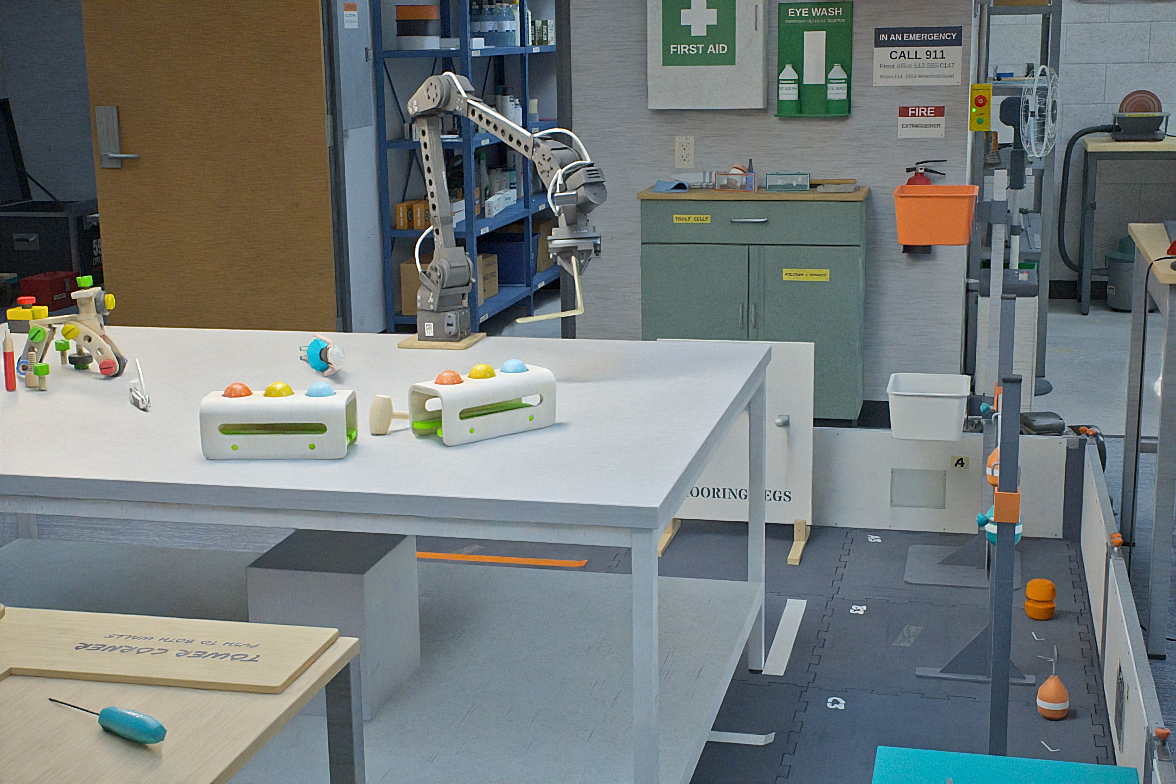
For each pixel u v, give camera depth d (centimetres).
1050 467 474.3
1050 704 351.8
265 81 631.2
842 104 586.2
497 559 466.2
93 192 1011.1
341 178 649.3
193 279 649.5
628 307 628.4
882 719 355.2
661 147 612.5
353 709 176.8
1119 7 855.1
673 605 362.0
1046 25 808.2
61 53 996.3
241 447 275.5
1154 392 666.1
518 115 853.1
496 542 481.9
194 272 648.9
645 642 251.2
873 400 614.3
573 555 468.9
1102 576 386.7
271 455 275.6
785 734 348.4
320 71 629.1
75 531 503.4
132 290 651.9
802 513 473.1
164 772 146.2
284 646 173.0
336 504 257.1
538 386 292.0
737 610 358.3
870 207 599.7
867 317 608.4
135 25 629.6
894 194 424.3
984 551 448.3
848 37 588.0
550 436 288.3
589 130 617.4
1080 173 876.7
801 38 591.8
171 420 305.0
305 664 168.9
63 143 1008.7
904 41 584.4
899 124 590.8
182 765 147.5
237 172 639.3
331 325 650.2
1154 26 853.2
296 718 305.8
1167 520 381.3
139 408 315.2
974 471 479.5
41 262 935.0
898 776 223.1
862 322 597.3
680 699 311.4
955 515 483.5
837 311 582.0
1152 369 709.8
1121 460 564.4
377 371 345.9
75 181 1012.3
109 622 181.1
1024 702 363.0
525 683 320.2
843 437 486.2
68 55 995.6
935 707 361.0
